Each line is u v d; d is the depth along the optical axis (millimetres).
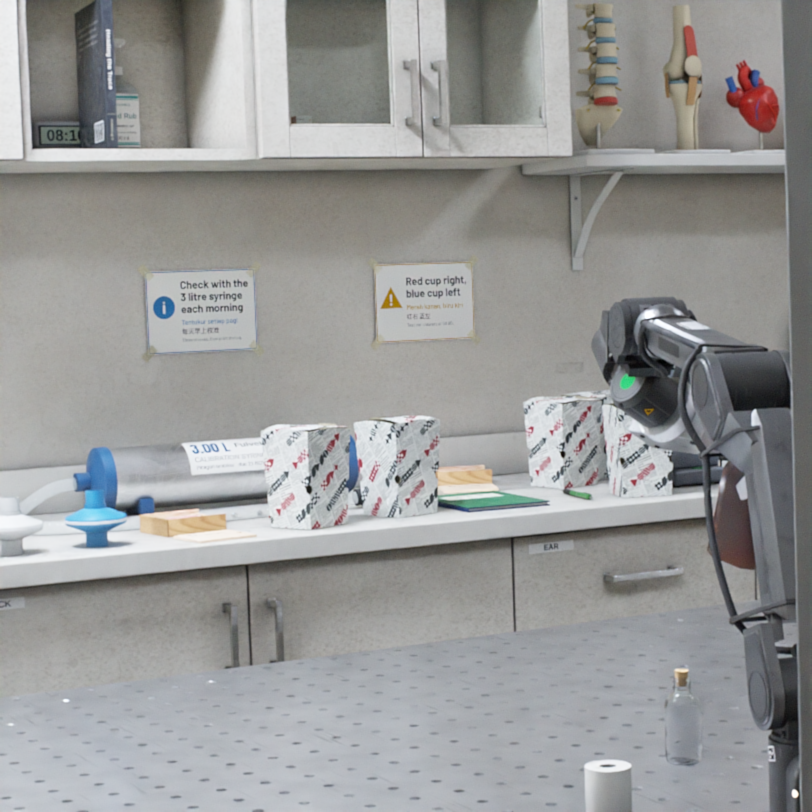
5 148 3059
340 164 3486
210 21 3370
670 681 2564
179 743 2313
